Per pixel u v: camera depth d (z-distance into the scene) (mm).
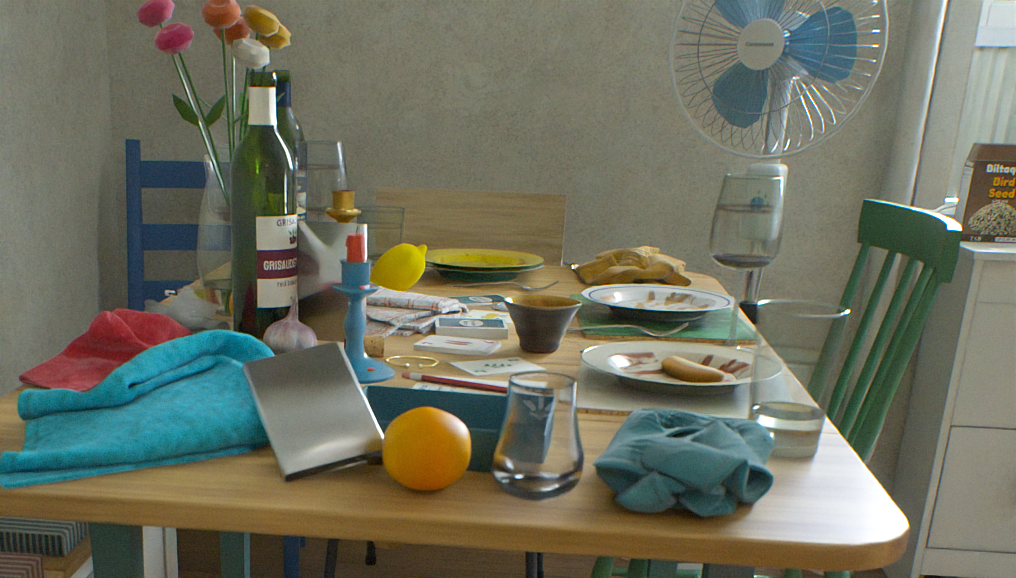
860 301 2682
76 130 2552
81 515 945
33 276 2385
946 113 2513
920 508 2608
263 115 1345
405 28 2599
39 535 1607
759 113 2193
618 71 2576
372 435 993
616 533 893
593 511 929
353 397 1019
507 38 2580
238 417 1040
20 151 2286
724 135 2594
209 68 2682
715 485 878
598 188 2667
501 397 1102
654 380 1201
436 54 2610
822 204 2619
